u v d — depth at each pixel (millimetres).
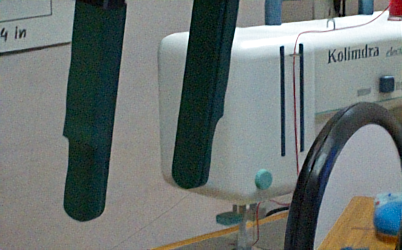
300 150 858
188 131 511
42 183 1149
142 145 1234
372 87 919
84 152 451
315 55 866
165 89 875
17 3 1096
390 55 930
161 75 877
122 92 1205
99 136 446
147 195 1249
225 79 505
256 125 822
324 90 879
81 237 1193
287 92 840
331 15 1411
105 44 433
